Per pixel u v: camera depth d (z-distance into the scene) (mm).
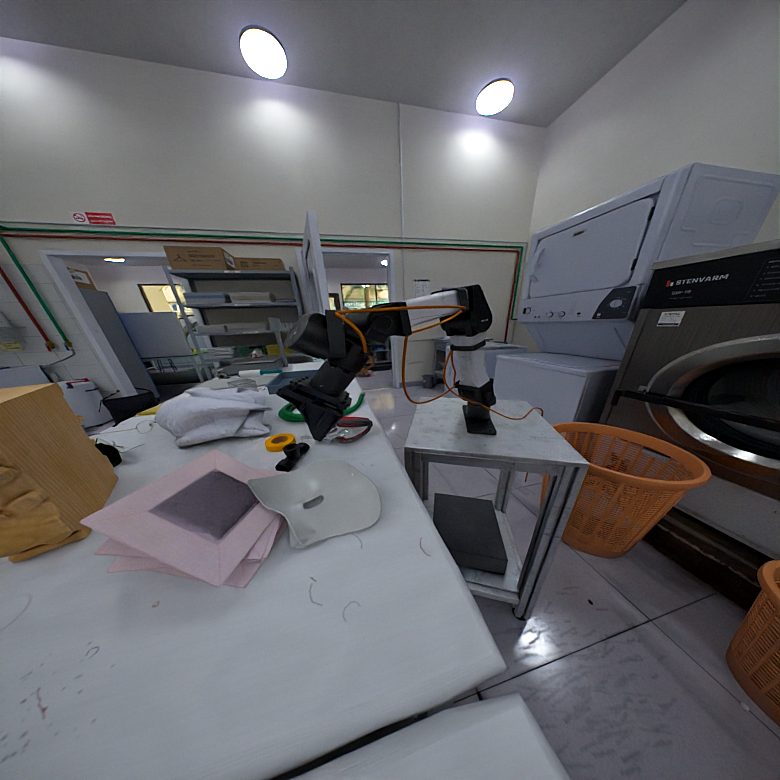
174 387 3857
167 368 5782
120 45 1641
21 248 1965
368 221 2461
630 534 801
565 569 857
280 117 2016
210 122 1934
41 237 1947
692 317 819
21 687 181
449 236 2701
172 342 3113
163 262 4734
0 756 151
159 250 2170
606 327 1265
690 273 804
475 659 186
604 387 1259
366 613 218
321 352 303
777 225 1347
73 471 331
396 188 2405
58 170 1848
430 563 261
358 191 2342
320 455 486
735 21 1373
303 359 2863
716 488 827
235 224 2223
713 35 1449
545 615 727
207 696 173
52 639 208
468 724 156
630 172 1915
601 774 472
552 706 557
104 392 2513
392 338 3083
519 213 2781
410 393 3036
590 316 1255
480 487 1291
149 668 188
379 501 326
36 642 207
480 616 214
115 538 210
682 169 882
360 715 162
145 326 2979
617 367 1242
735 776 465
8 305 2081
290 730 157
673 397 844
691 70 1549
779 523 714
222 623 215
